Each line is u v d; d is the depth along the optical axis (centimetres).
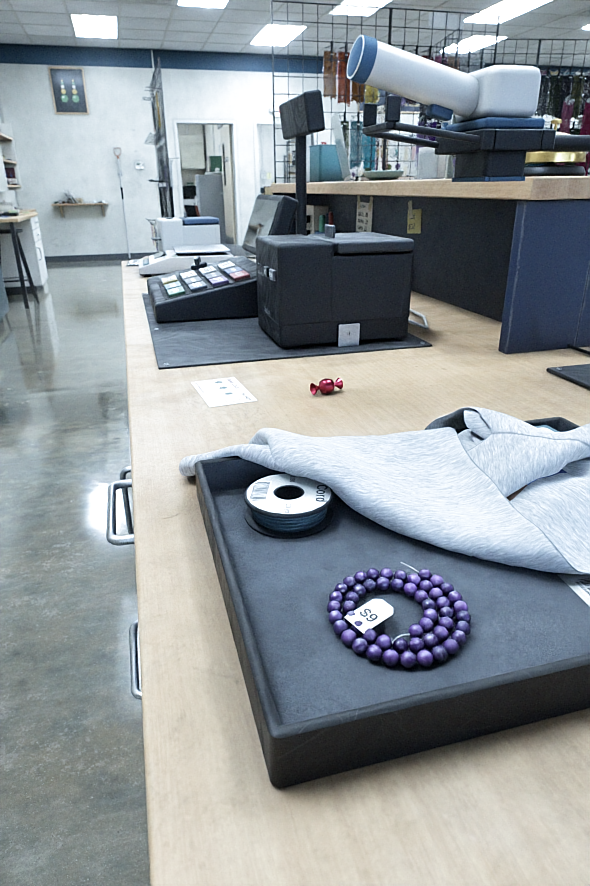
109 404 331.8
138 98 917.5
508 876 18.9
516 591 31.4
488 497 36.9
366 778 22.0
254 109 965.5
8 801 117.4
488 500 36.8
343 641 27.6
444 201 106.1
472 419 42.2
